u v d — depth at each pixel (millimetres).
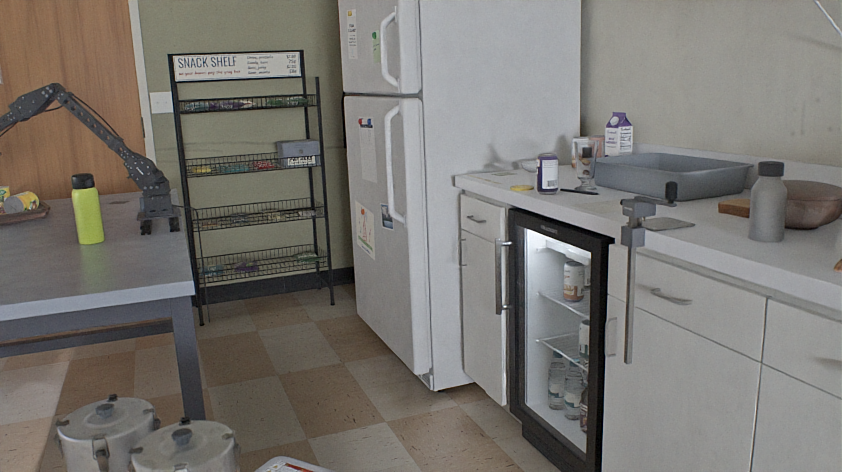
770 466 1316
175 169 3823
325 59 4012
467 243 2542
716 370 1427
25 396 2881
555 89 2672
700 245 1408
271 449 2403
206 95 3806
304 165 3734
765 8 1913
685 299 1491
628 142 2445
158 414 2688
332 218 4221
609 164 2074
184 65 3698
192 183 3872
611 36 2571
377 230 2931
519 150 2666
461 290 2694
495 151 2628
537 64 2621
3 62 3407
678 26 2241
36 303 1466
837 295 1119
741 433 1379
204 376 3031
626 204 1563
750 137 2021
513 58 2579
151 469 999
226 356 3247
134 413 1174
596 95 2704
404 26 2398
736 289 1351
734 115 2068
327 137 4109
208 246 3975
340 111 4107
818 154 1813
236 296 4091
